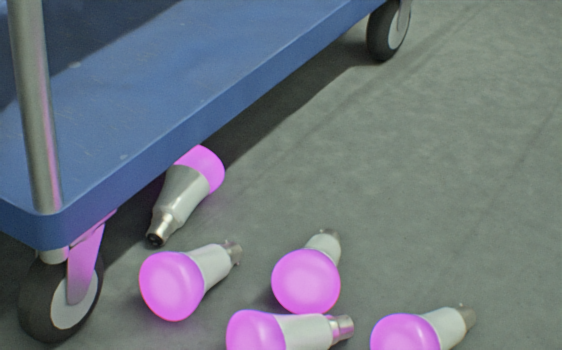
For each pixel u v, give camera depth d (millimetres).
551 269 946
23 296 783
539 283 928
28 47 634
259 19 1050
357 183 1058
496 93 1233
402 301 903
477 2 1465
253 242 968
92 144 837
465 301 905
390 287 918
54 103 892
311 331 811
